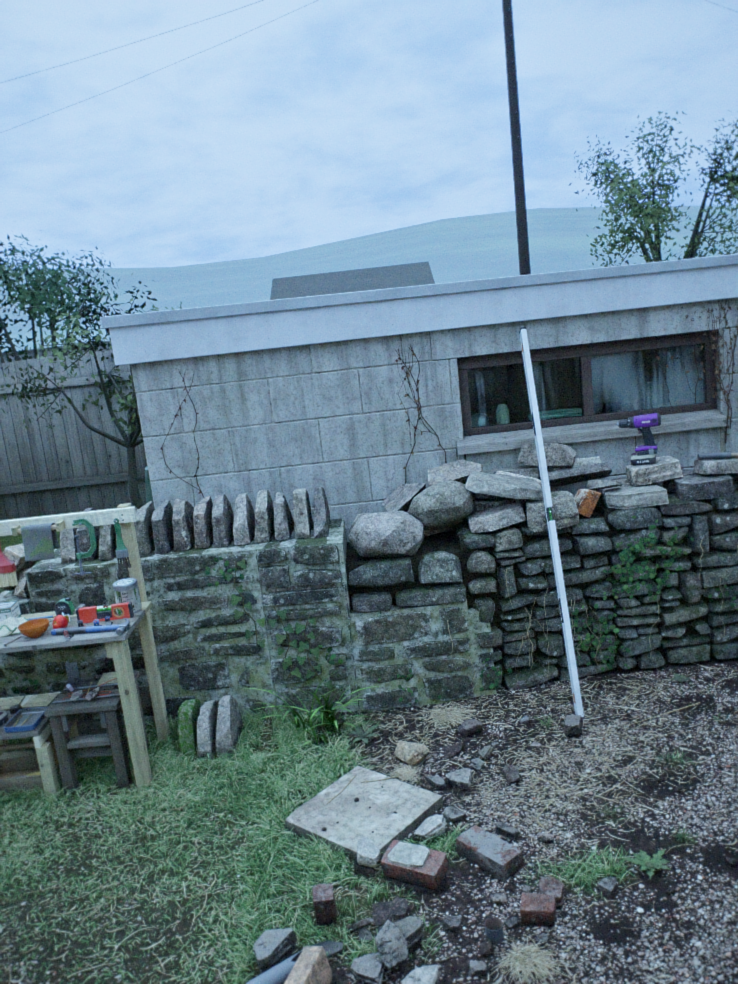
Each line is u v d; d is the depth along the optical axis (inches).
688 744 133.05
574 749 135.05
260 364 163.37
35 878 117.56
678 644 159.66
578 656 157.77
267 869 112.09
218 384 164.24
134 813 130.09
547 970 90.88
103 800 135.37
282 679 155.33
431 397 164.96
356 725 149.79
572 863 108.08
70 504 338.01
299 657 153.17
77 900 112.04
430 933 99.04
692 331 162.58
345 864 112.03
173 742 150.58
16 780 139.37
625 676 157.57
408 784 127.55
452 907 103.01
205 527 155.69
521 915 98.14
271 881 110.06
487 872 108.63
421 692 155.22
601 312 161.66
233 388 164.30
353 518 169.90
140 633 147.84
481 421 174.77
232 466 167.52
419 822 119.64
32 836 127.75
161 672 157.13
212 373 163.61
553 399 252.01
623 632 157.39
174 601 154.20
